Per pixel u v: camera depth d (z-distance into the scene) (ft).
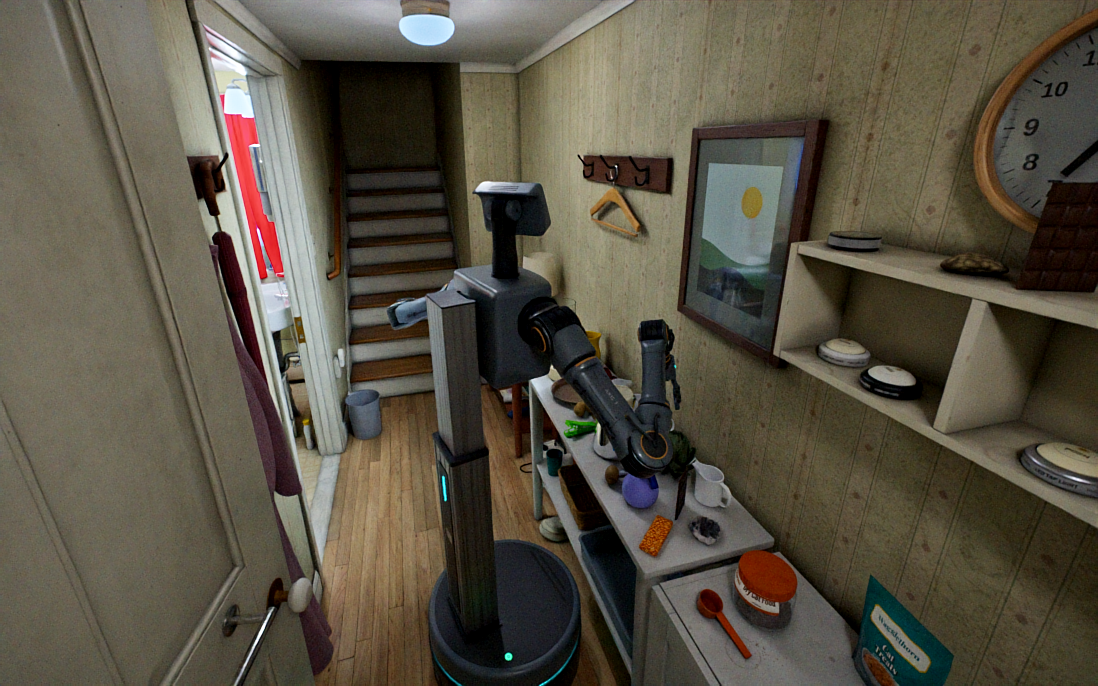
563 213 8.044
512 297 3.731
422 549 7.067
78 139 1.692
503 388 10.547
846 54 2.819
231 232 4.572
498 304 3.693
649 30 4.854
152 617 1.949
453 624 5.042
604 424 3.278
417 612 6.112
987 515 2.373
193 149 3.919
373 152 15.586
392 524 7.551
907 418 2.230
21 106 1.501
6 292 1.430
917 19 2.439
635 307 5.828
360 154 15.506
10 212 1.451
